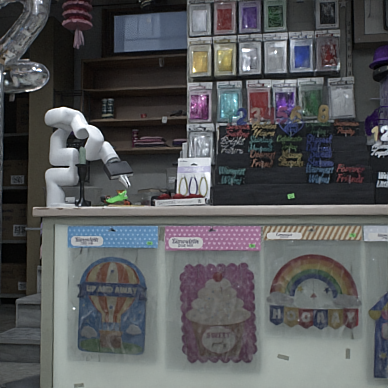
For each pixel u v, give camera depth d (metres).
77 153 2.893
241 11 3.278
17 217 5.789
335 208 1.883
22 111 5.821
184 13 4.668
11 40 2.698
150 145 4.403
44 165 4.300
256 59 3.243
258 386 1.930
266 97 3.226
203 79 3.372
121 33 4.751
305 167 2.034
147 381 1.994
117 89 4.428
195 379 1.966
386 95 2.958
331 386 1.891
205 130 3.275
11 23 4.556
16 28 2.702
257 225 1.960
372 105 3.324
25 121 5.812
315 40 3.253
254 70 3.247
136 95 4.610
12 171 5.802
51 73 4.331
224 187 2.026
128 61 4.493
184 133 4.579
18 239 5.776
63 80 4.534
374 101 3.323
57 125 2.863
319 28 3.199
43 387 2.036
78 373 2.036
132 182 4.634
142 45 4.715
